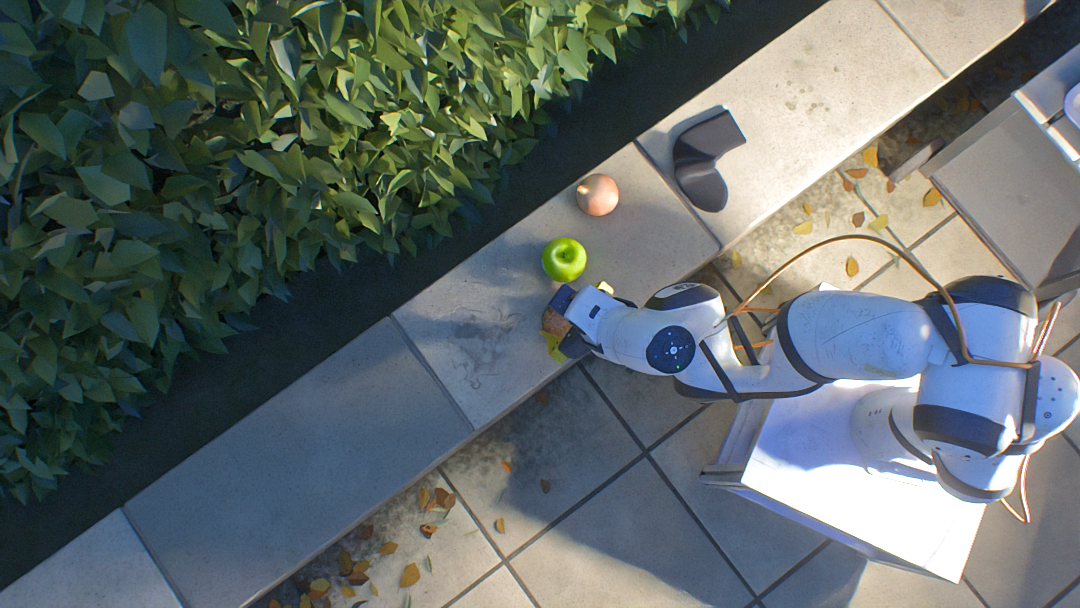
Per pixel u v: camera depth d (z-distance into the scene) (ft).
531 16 4.129
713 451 6.643
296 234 4.322
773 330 6.363
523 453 6.630
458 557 6.474
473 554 6.479
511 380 4.936
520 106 5.267
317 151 4.361
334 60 3.718
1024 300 3.223
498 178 5.557
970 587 6.465
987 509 6.573
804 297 3.565
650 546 6.503
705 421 6.688
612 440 6.654
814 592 6.448
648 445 6.653
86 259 3.650
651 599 6.427
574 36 5.049
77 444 4.743
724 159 5.205
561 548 6.498
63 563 4.718
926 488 5.237
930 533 5.189
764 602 6.432
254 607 6.398
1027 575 6.479
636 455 6.633
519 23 4.552
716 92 5.290
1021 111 6.790
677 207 5.146
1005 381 3.153
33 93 2.802
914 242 6.992
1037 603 6.440
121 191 3.134
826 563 6.490
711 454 6.638
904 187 7.076
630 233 5.112
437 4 3.465
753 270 6.929
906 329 3.191
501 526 6.505
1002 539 6.530
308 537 4.756
